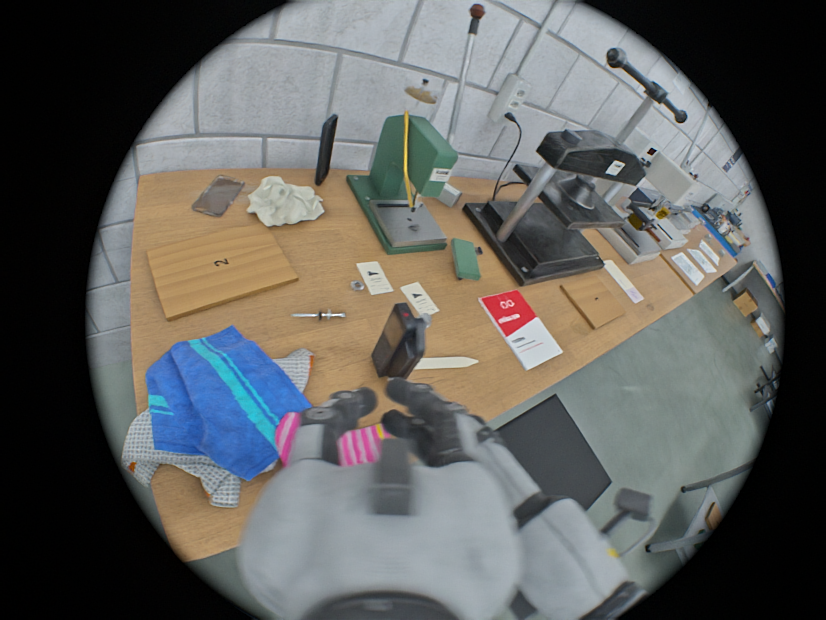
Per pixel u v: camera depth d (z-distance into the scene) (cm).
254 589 8.9
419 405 22.6
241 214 63.2
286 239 64.1
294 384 45.7
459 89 60.2
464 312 72.1
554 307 87.4
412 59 71.8
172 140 59.4
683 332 308.7
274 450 40.3
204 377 39.1
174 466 35.1
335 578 7.9
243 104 62.0
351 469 12.2
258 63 56.3
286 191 69.6
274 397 43.6
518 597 18.5
